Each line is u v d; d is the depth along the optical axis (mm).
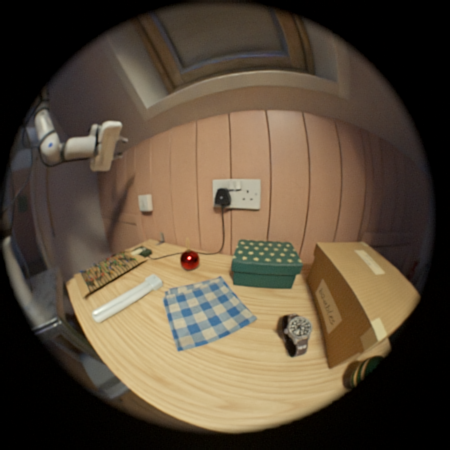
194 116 351
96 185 760
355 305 66
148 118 351
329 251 194
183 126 385
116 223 694
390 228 162
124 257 339
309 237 330
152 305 209
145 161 487
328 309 126
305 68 153
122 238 702
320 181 281
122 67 115
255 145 326
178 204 470
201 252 461
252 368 85
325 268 179
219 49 179
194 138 384
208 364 97
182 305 218
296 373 52
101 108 260
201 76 305
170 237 529
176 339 137
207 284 288
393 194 134
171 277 314
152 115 340
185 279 310
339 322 81
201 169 405
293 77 148
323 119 218
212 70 275
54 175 331
